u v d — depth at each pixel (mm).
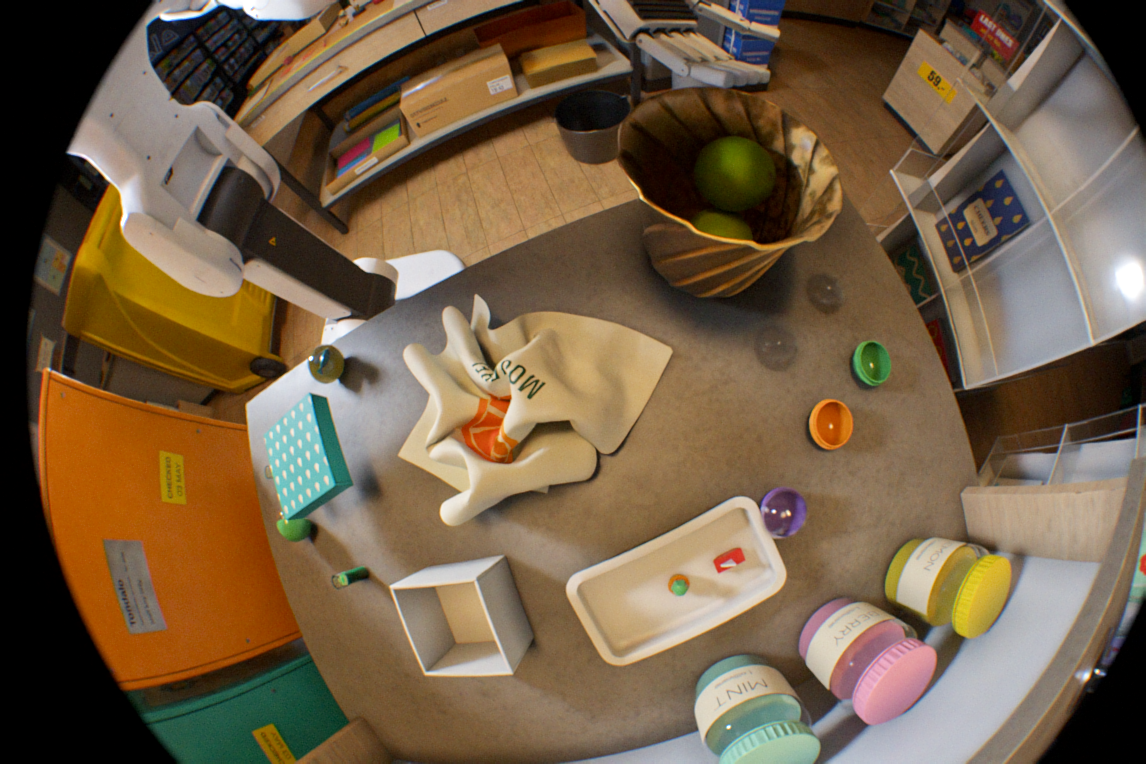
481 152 1504
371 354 351
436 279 905
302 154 1756
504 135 1524
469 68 1087
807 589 268
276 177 358
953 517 263
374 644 270
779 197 274
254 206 329
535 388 239
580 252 362
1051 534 119
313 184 1619
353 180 1228
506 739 238
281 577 288
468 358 258
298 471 250
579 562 290
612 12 181
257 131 680
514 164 1462
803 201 238
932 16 1478
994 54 581
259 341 1111
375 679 257
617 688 255
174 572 138
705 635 265
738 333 332
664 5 182
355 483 317
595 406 263
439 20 745
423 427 310
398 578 291
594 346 312
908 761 69
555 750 234
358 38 630
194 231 215
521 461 271
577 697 254
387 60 1919
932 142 1303
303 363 356
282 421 263
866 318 327
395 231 1424
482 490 227
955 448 283
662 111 236
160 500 162
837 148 1418
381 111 1357
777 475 298
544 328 331
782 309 335
